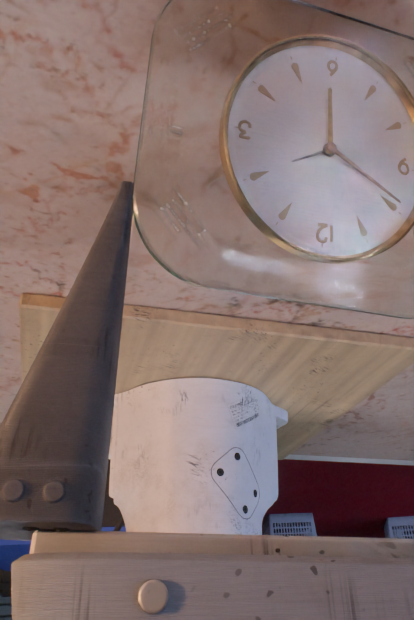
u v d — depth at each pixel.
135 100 0.227
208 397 0.440
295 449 0.628
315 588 0.105
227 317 0.380
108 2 0.192
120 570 0.103
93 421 0.126
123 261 0.156
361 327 0.404
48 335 0.138
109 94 0.224
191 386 0.440
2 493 0.114
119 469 0.438
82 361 0.133
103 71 0.215
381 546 0.127
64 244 0.308
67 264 0.325
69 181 0.266
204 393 0.440
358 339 0.403
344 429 0.608
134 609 0.100
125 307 0.362
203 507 0.405
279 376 0.448
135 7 0.194
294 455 0.701
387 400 0.535
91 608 0.100
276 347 0.403
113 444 0.451
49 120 0.235
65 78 0.217
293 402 0.500
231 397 0.447
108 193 0.274
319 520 6.070
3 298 0.355
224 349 0.403
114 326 0.143
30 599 0.103
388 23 0.202
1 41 0.203
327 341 0.397
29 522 0.113
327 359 0.423
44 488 0.115
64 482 0.116
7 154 0.250
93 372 0.132
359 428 0.606
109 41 0.204
